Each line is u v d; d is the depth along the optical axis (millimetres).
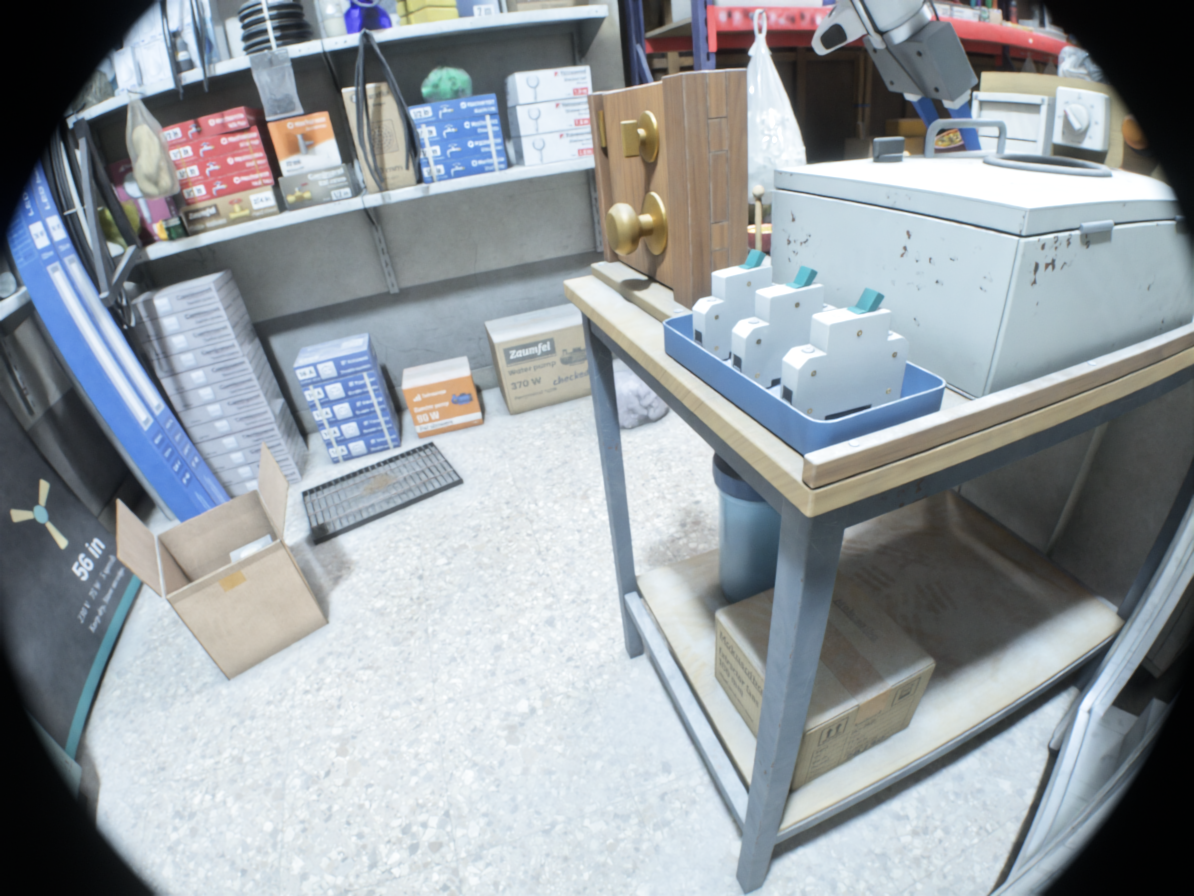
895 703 639
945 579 912
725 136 443
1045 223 288
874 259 405
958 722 696
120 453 1543
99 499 1618
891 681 614
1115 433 806
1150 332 383
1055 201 293
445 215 1907
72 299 1114
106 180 1206
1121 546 832
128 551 971
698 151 443
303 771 945
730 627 712
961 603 864
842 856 741
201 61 1193
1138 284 347
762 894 715
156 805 881
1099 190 329
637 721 979
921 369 343
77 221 1141
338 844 828
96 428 1687
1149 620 611
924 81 532
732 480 767
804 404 333
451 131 1561
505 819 851
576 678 1071
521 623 1204
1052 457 935
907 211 369
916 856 719
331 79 1589
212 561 1278
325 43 1318
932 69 501
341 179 1531
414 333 2073
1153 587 593
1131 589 756
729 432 374
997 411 321
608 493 873
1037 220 284
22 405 1322
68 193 1103
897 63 551
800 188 462
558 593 1267
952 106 533
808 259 479
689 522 1426
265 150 1452
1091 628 775
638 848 793
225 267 1747
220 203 1442
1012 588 871
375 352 2059
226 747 992
